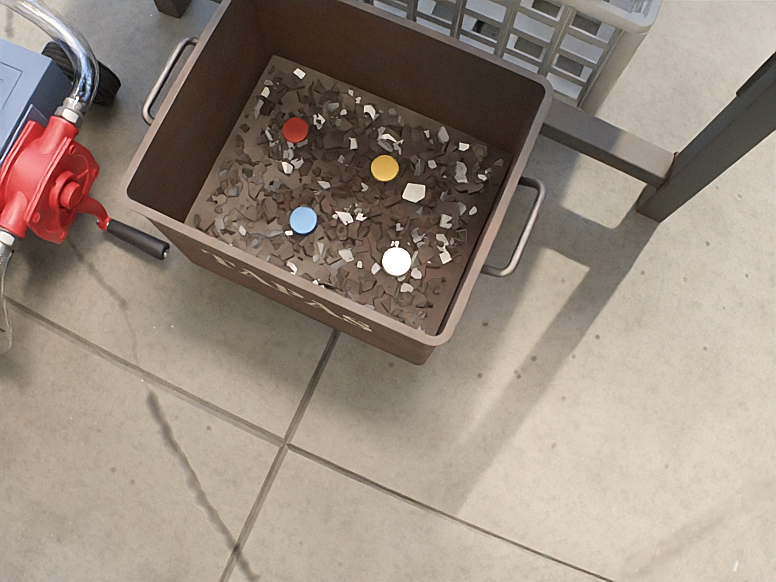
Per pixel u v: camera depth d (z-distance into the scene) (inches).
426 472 40.53
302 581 39.37
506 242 42.83
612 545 39.89
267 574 39.41
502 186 39.53
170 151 33.65
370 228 38.98
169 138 32.92
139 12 45.16
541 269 42.58
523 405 41.24
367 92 40.37
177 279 42.20
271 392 41.18
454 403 41.21
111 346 41.47
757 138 30.19
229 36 34.19
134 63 44.52
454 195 39.43
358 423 40.95
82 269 42.22
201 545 39.62
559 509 40.24
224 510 39.99
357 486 40.35
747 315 42.27
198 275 42.26
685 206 43.38
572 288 42.42
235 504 40.06
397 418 41.03
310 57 39.44
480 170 39.71
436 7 45.39
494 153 39.92
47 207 35.92
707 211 43.35
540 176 43.55
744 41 45.47
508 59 44.32
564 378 41.52
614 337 41.96
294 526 39.91
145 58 44.58
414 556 39.71
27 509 39.70
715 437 41.00
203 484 40.22
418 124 40.09
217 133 38.37
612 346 41.87
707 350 41.88
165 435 40.66
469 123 38.90
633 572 39.61
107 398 40.95
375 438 40.82
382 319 30.06
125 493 40.03
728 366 41.73
